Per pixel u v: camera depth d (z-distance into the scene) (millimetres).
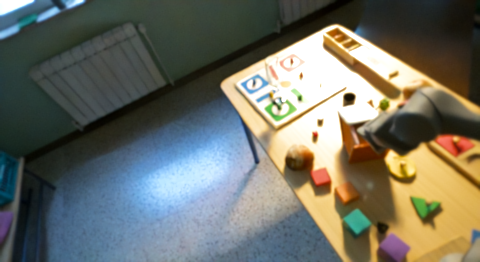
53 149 2462
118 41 1969
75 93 2089
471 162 824
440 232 738
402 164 844
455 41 1500
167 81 2500
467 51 1437
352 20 2563
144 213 1829
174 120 2317
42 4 1832
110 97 2231
